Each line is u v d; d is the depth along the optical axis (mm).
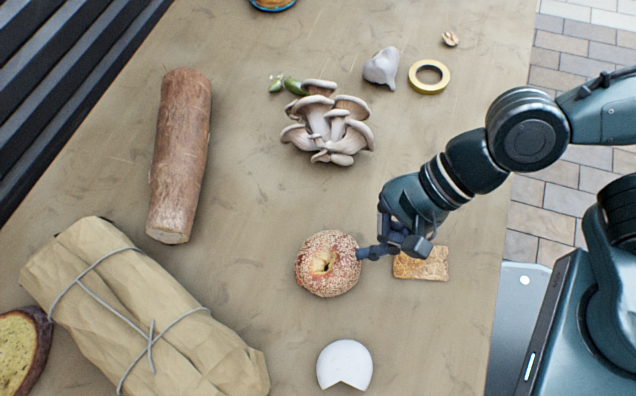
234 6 717
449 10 713
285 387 436
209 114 565
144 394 368
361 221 526
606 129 284
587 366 507
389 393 433
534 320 950
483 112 609
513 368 902
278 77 615
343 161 540
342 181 553
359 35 684
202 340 393
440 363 447
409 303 477
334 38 681
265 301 478
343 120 539
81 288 409
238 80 637
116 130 592
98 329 390
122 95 622
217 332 401
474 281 490
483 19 703
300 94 613
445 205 360
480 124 599
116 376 380
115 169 561
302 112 528
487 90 629
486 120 347
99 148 577
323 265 475
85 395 432
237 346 397
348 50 668
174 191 478
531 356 555
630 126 279
